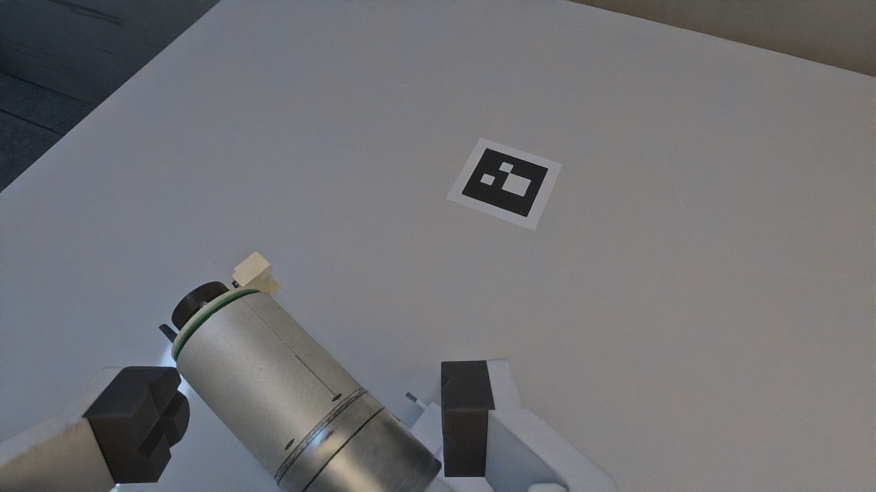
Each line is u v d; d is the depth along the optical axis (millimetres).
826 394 354
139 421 90
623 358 370
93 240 428
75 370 365
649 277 407
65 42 1399
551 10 615
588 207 447
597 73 549
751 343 376
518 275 409
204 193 457
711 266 413
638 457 332
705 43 580
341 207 447
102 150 487
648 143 490
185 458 332
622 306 393
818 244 425
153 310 392
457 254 420
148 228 435
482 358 370
